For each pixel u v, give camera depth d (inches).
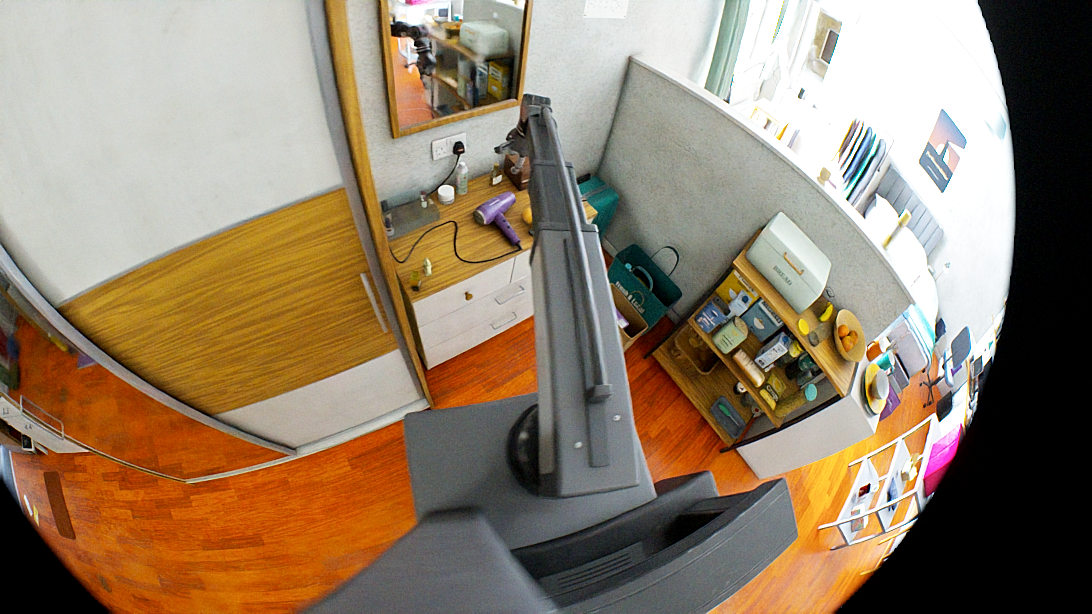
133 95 9.92
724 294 52.94
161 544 20.95
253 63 13.06
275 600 22.65
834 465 30.89
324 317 27.39
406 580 2.81
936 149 36.48
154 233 14.31
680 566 5.75
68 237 9.96
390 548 5.14
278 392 31.55
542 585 9.34
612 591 5.63
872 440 28.08
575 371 13.49
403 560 3.98
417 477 14.42
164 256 15.42
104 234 11.90
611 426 11.55
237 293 20.56
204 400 25.57
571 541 11.28
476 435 16.39
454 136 51.55
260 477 42.70
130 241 13.39
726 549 5.61
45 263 8.87
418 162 51.60
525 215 51.11
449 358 63.22
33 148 6.28
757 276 38.59
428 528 7.95
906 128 53.10
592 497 13.36
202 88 12.18
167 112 11.61
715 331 48.73
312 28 13.53
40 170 7.10
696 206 58.50
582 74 57.39
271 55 13.34
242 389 27.80
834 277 32.67
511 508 13.22
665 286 67.01
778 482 7.09
